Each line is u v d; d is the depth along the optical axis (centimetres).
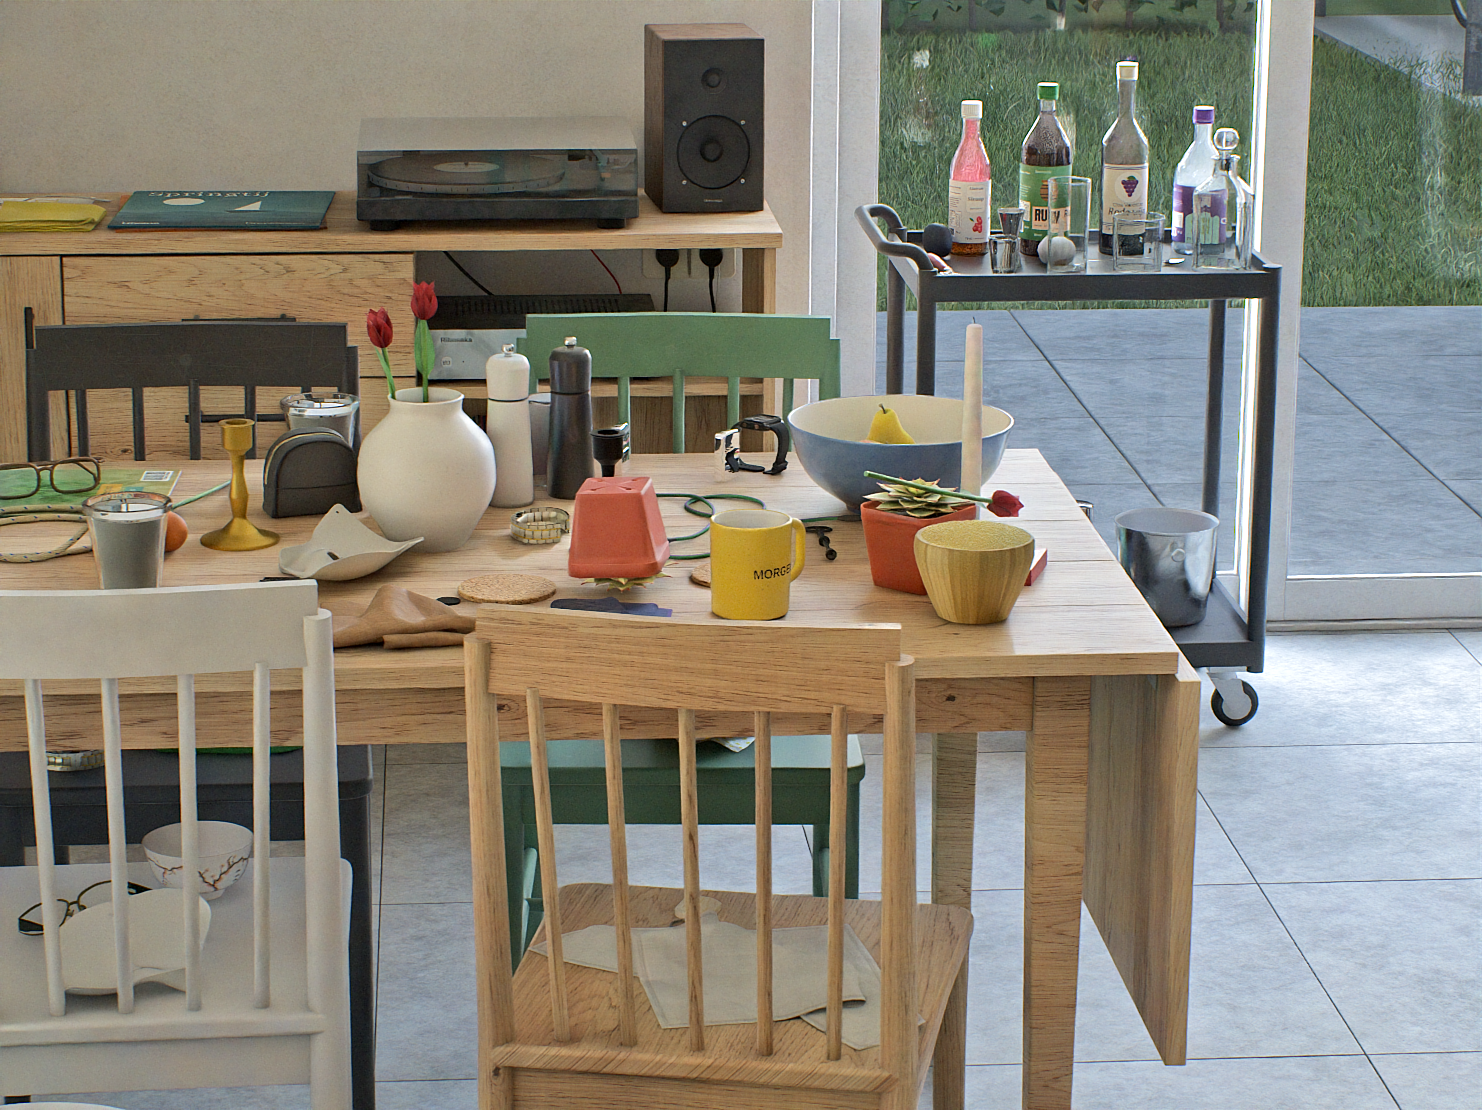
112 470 416.3
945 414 411.0
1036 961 362.4
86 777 403.8
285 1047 339.4
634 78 583.8
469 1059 443.2
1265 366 555.8
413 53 579.9
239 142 581.3
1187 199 575.1
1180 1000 359.0
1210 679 598.4
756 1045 331.0
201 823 372.2
